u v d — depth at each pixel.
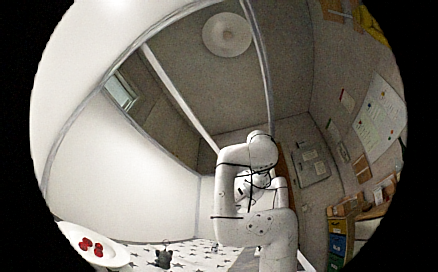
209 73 1.192
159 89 1.265
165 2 0.144
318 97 1.116
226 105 1.515
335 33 0.396
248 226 0.150
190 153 1.623
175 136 1.395
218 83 1.284
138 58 0.947
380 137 0.210
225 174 0.255
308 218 0.682
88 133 0.333
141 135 0.711
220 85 1.302
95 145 0.364
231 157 0.292
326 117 1.028
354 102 0.494
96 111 0.397
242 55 1.033
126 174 0.507
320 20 0.465
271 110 0.556
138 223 0.420
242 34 0.658
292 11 0.589
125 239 0.273
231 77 1.225
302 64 1.011
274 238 0.121
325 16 0.283
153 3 0.120
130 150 0.590
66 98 0.115
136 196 0.510
